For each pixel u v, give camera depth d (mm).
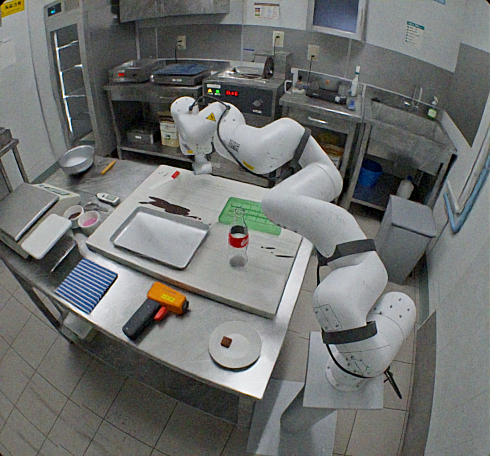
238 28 2087
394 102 2023
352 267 459
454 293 1198
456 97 1609
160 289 701
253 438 1126
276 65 1921
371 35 1754
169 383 1147
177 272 755
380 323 446
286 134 543
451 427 728
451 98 1716
